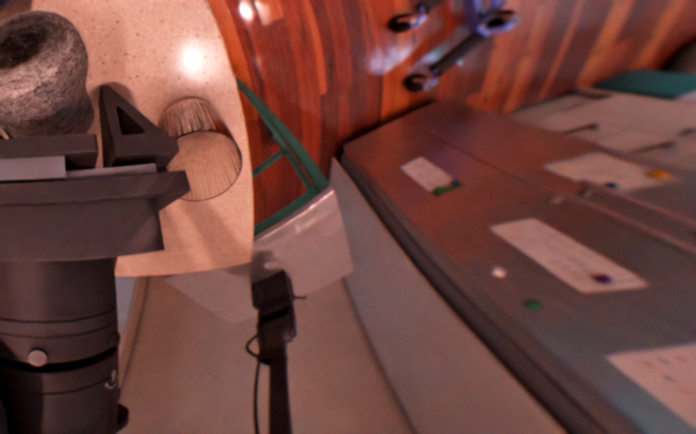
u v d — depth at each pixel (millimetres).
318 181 254
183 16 208
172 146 102
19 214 73
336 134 682
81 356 50
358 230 424
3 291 64
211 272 398
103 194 70
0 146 84
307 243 263
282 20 675
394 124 365
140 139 106
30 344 52
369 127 529
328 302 442
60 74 82
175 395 594
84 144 81
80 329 55
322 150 759
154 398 636
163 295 1290
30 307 59
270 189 1002
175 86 243
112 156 110
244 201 259
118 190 70
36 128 105
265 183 1007
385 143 381
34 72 80
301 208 263
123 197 69
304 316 502
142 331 1117
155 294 1332
